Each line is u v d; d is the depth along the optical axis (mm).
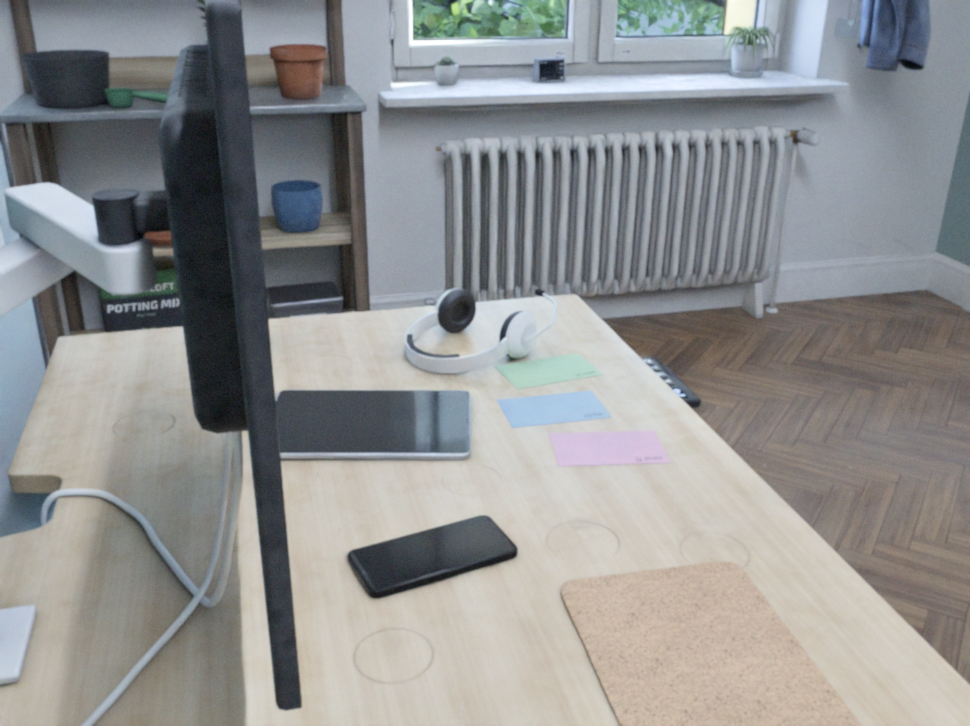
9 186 1280
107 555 903
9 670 749
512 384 1255
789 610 839
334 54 2844
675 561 903
